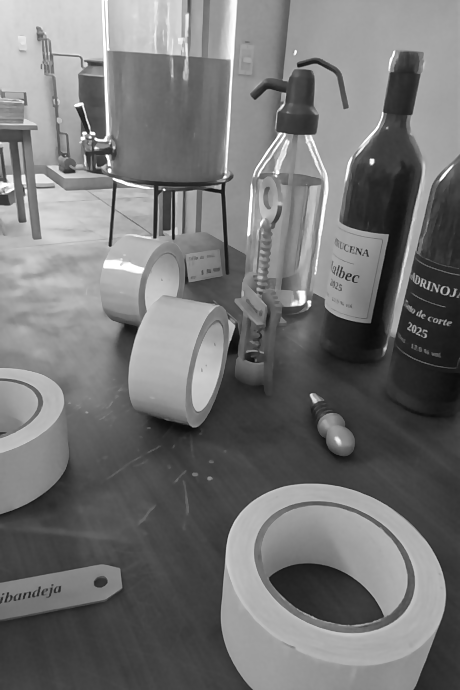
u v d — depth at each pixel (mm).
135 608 302
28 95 5306
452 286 438
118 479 394
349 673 232
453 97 1837
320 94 2256
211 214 2606
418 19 1862
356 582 328
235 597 259
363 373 561
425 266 450
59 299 680
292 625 244
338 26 2109
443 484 413
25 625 289
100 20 5350
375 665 231
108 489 385
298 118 590
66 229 4021
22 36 5063
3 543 336
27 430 358
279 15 2351
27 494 363
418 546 291
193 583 319
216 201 2590
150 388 409
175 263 618
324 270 2486
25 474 355
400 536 297
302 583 324
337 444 421
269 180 453
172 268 627
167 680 268
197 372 487
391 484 409
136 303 557
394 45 1952
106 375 524
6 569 319
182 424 436
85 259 823
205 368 486
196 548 343
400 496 398
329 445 428
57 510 364
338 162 2272
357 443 453
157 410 422
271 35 2372
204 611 303
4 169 4955
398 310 2228
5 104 3313
